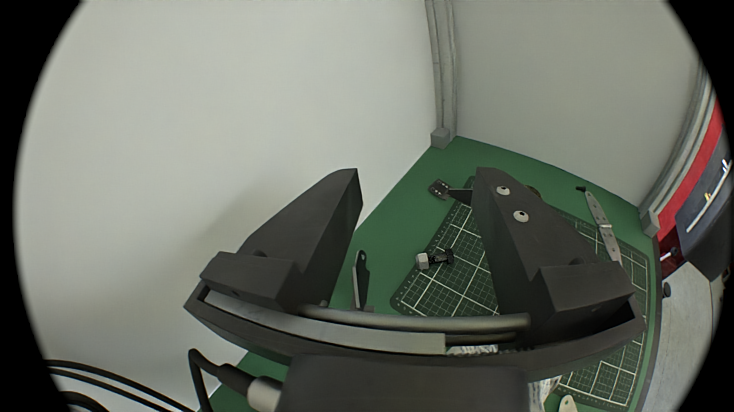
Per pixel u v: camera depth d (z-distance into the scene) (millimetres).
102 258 74
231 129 153
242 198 188
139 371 98
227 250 190
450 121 441
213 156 149
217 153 151
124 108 67
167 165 116
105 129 59
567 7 130
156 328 127
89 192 58
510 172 380
